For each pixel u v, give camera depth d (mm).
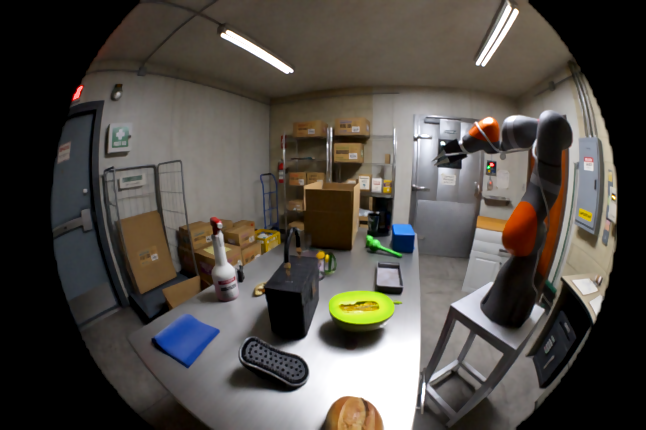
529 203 540
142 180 1595
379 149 3131
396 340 482
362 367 402
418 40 1509
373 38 1591
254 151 3390
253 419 246
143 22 622
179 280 1858
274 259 964
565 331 602
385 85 2870
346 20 1320
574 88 731
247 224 2841
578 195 969
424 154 2825
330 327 542
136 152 1509
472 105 2497
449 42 1411
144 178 1616
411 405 285
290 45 1733
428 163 2831
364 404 261
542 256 1652
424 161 2845
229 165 2891
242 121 3005
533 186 530
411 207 3128
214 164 2616
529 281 572
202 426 571
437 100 2672
